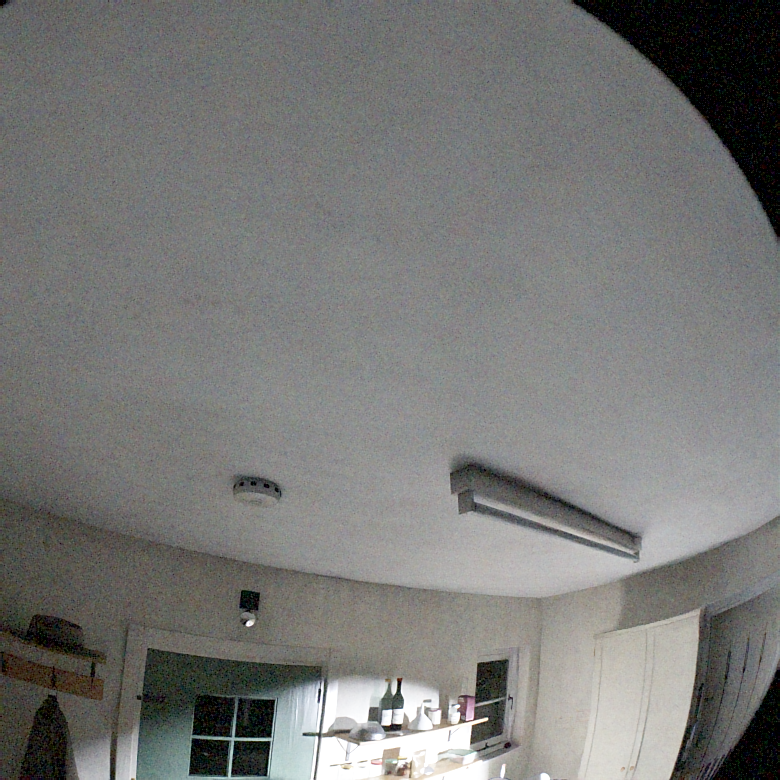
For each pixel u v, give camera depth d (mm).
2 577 1324
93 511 1367
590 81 129
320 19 153
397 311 427
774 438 417
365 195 302
